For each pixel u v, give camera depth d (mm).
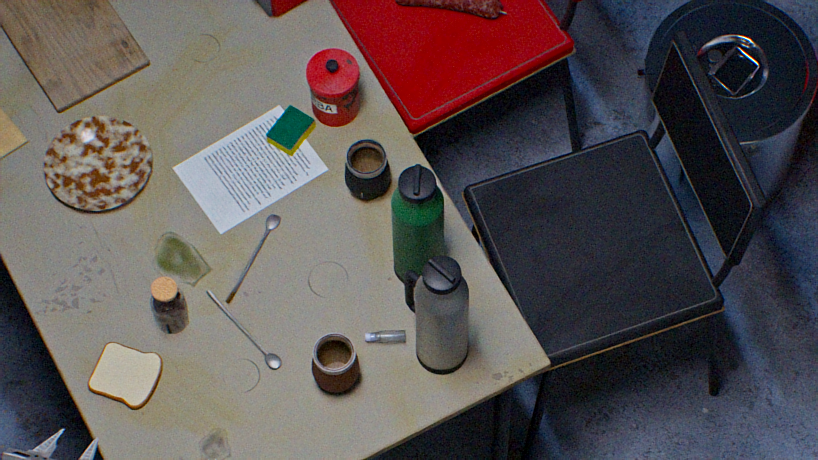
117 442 3553
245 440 3560
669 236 4040
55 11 3896
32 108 3825
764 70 4352
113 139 3794
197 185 3765
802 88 4324
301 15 3924
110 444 3551
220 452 3550
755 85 4340
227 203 3751
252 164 3786
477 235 4233
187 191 3760
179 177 3771
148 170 3755
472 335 3653
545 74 4754
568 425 4391
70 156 3779
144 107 3832
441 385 3612
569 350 3933
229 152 3796
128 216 3736
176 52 3883
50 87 3826
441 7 4227
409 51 4203
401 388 3608
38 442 4347
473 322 3664
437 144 4670
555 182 4084
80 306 3659
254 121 3824
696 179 3905
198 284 3682
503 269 4001
